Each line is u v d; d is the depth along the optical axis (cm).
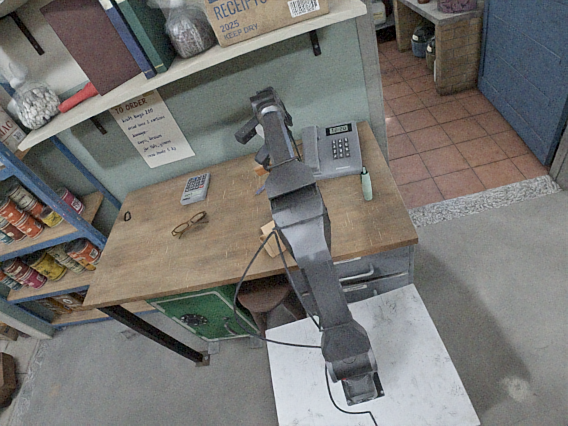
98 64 76.1
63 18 65.9
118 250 106.7
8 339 199.1
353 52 92.4
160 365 154.2
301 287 92.0
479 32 191.9
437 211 163.4
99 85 79.3
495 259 135.4
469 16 182.5
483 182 165.4
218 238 94.5
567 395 91.5
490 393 102.3
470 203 159.6
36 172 120.2
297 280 88.7
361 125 109.5
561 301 112.9
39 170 119.6
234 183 110.3
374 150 98.5
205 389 138.8
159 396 142.6
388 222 78.7
